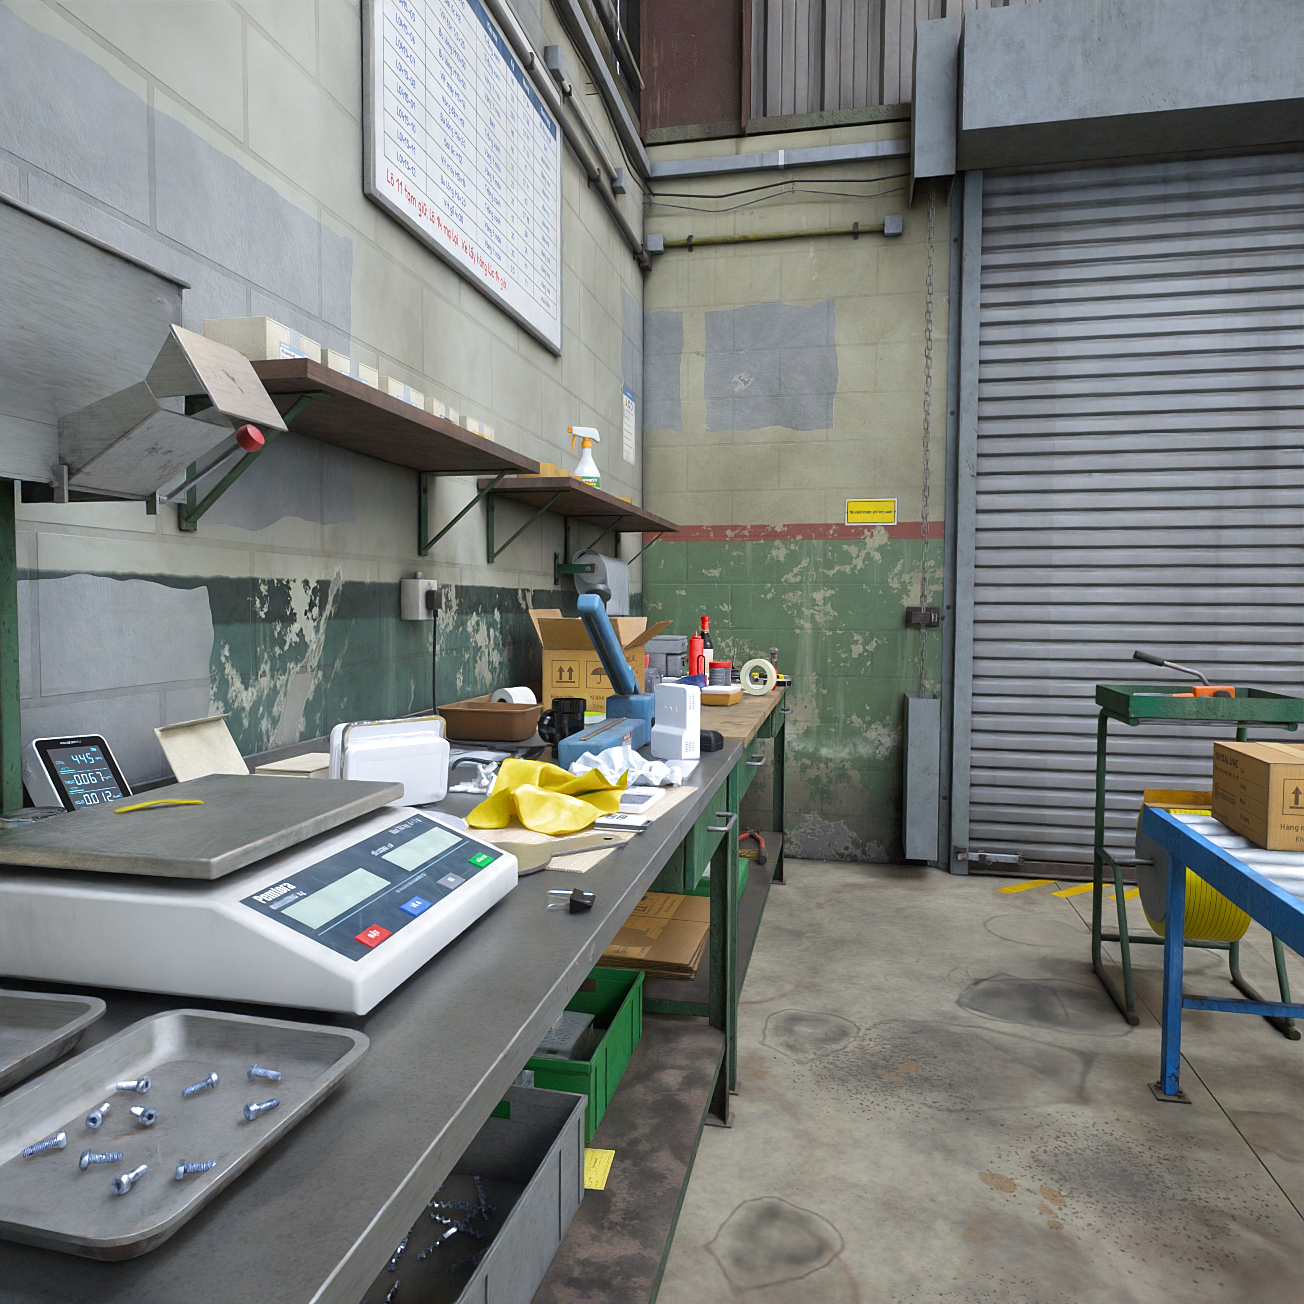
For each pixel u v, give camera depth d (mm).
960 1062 2286
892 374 3920
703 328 4077
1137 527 3702
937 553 3914
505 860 930
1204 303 3611
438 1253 1297
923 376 3894
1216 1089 2165
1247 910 1704
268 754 1473
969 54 3402
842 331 3955
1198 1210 1733
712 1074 1825
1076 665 3770
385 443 1656
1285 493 3583
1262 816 1925
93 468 806
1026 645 3809
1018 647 3810
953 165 3552
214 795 895
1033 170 3731
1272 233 3559
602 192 3344
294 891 720
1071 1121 2028
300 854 789
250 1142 474
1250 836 1981
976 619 3838
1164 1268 1581
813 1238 1652
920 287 3881
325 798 884
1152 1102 2107
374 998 664
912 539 3933
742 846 3527
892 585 3958
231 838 735
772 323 4014
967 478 3796
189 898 673
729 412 4070
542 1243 1252
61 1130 505
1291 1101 2114
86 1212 455
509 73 2454
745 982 2761
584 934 842
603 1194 1455
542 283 2739
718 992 2030
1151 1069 2257
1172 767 3708
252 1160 488
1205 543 3647
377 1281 1243
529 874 1026
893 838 4004
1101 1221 1701
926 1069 2251
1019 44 3366
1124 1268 1581
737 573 4094
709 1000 2035
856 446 3964
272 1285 410
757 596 4080
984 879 3800
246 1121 534
